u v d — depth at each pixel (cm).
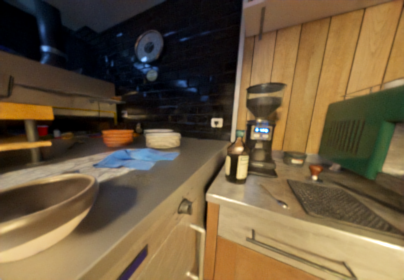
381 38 56.2
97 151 52.5
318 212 29.7
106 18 116.7
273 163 55.9
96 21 120.6
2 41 149.5
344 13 59.8
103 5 103.5
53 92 92.9
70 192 17.8
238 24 79.3
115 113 132.0
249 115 83.6
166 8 98.5
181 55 98.6
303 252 30.9
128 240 14.9
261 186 42.0
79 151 51.8
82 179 18.1
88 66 153.4
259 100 56.2
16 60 77.3
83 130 169.1
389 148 34.8
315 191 38.3
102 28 129.6
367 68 59.1
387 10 54.5
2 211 13.7
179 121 108.0
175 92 105.6
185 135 107.4
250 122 62.2
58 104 96.0
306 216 28.7
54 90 87.7
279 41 71.6
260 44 75.6
